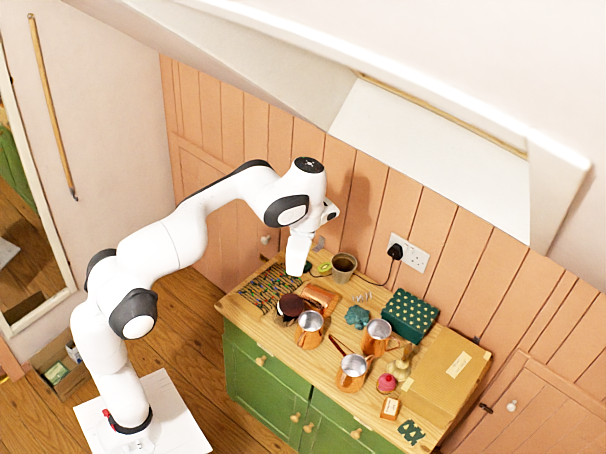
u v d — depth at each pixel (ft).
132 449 4.784
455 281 5.225
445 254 5.137
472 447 6.422
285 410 6.310
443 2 0.715
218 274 8.915
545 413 5.095
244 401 7.177
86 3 4.022
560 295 4.302
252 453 7.080
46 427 7.167
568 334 4.445
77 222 7.227
